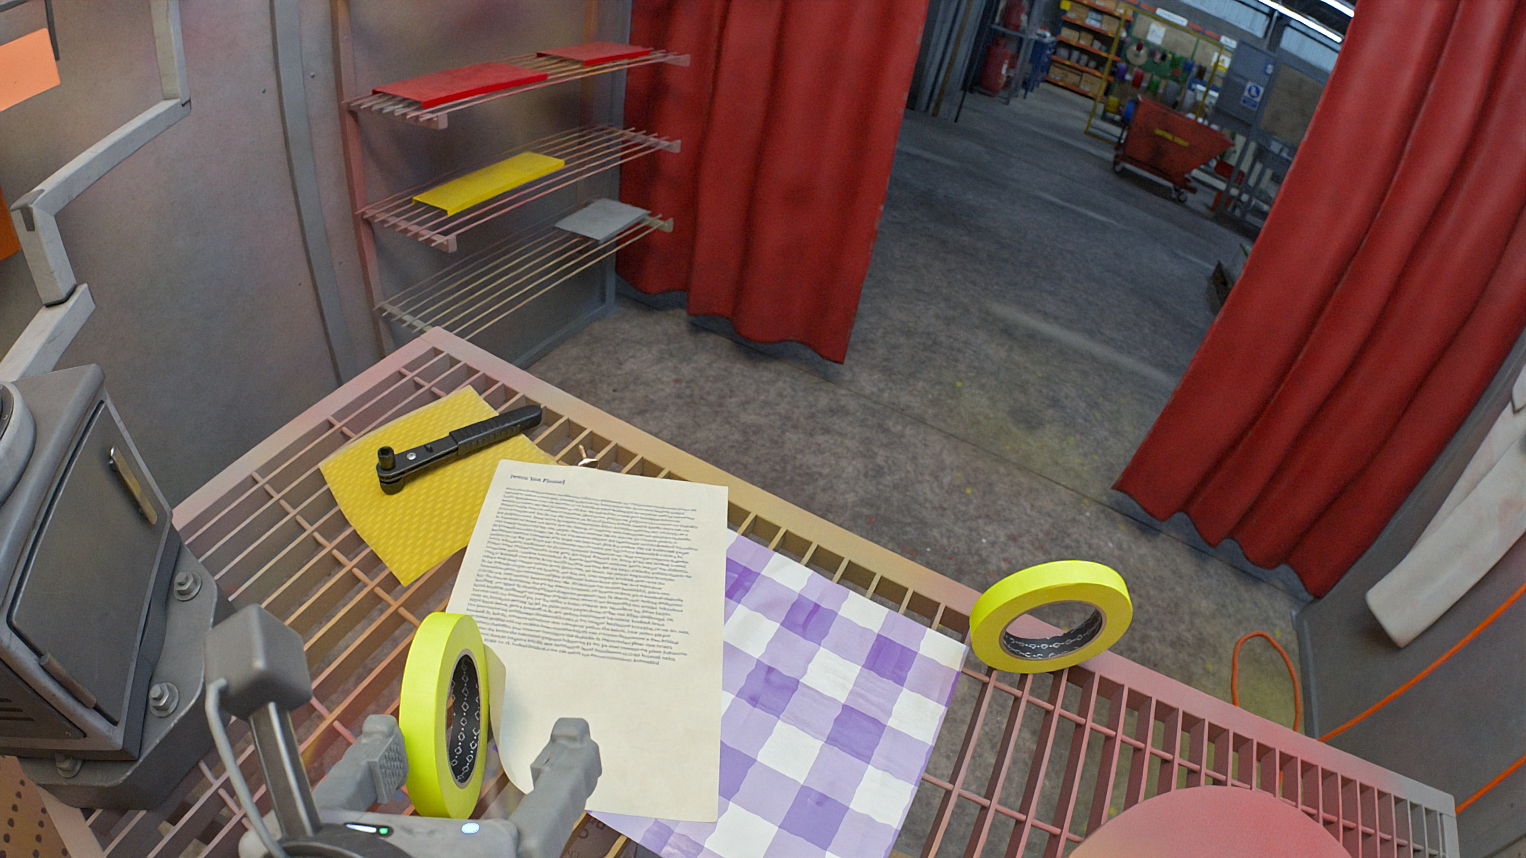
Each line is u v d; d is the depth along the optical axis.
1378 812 0.394
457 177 1.330
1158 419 1.608
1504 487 0.857
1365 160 0.986
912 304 2.719
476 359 0.673
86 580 0.239
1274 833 0.341
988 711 1.365
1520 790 0.548
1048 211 4.133
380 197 1.248
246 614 0.137
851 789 0.396
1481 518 0.912
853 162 1.662
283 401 1.212
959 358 2.458
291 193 1.033
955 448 2.048
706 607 0.490
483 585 0.469
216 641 0.132
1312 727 1.322
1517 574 0.786
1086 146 6.395
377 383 0.622
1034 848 1.119
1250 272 1.298
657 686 0.433
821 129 1.639
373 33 1.023
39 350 0.272
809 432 1.996
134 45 0.599
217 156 0.846
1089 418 2.308
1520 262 0.854
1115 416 2.352
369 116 1.120
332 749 1.039
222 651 0.130
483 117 1.413
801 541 0.567
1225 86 5.823
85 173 0.312
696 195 1.868
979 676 0.481
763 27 1.538
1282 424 1.395
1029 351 2.599
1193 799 0.366
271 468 0.523
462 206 1.197
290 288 1.125
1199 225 5.009
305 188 1.042
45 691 0.185
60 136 0.548
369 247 1.250
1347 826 0.376
